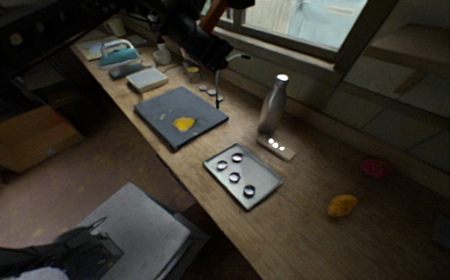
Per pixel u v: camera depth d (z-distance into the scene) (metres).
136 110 0.875
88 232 0.415
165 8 0.243
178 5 0.288
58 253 0.330
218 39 0.321
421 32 0.348
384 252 0.449
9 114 1.945
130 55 1.238
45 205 1.356
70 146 1.756
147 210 0.583
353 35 0.481
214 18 0.314
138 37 1.602
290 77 0.723
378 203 0.534
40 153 1.587
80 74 2.253
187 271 1.056
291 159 0.651
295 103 0.761
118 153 1.687
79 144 1.779
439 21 0.363
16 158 1.667
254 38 0.780
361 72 0.523
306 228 0.492
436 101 0.440
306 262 0.439
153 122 0.770
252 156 0.656
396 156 0.577
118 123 1.981
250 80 0.890
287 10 2.010
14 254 0.277
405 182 0.578
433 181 0.540
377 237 0.472
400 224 0.493
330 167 0.624
